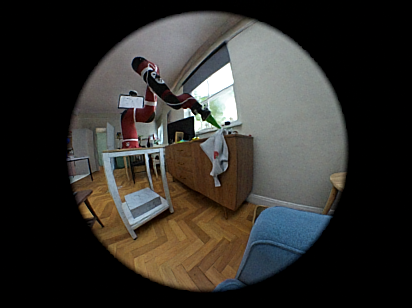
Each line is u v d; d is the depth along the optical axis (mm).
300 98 421
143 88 1931
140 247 328
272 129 643
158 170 2524
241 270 98
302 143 469
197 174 819
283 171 597
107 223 414
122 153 419
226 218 649
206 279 199
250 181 748
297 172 507
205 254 348
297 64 347
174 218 678
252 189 831
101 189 962
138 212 503
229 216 687
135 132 622
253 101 728
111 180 344
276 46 399
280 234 70
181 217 698
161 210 638
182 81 1775
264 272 55
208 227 579
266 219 106
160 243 399
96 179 1344
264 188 732
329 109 277
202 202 952
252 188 831
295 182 517
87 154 1611
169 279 182
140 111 556
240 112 855
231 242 420
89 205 314
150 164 2782
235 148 491
